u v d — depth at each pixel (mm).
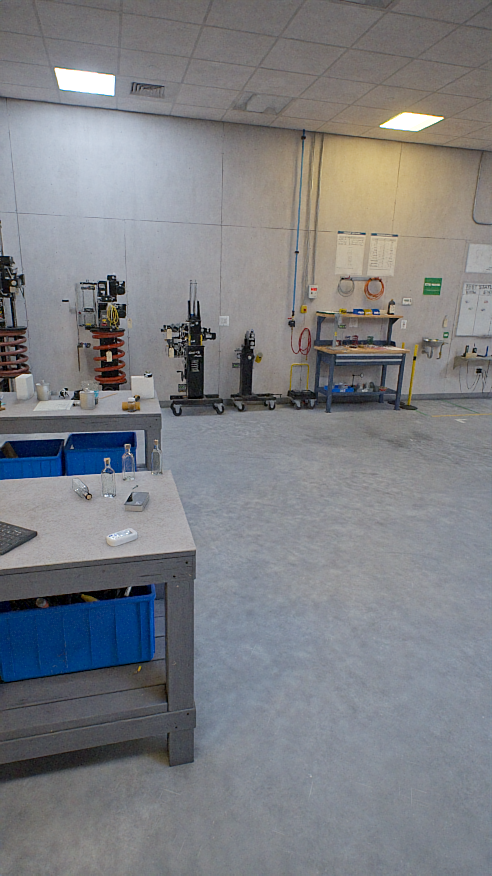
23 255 5974
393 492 4292
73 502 1858
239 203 6397
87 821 1613
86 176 5894
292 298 6930
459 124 5914
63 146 5750
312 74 4646
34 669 1786
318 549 3324
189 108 5655
